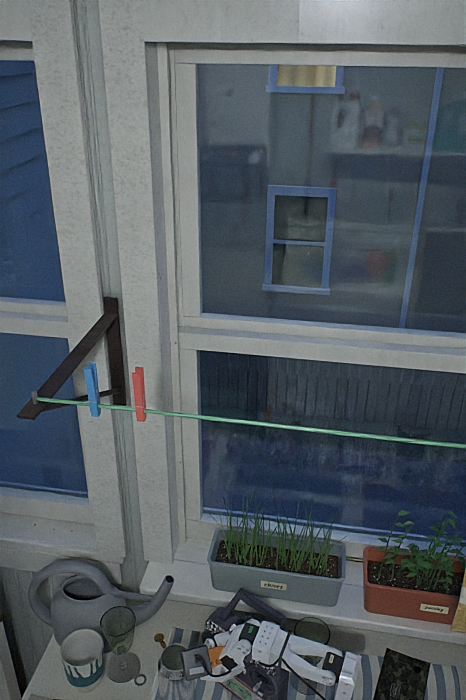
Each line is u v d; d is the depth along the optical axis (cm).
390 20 77.2
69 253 100.1
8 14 84.8
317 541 123.8
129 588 137.2
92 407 76.7
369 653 124.9
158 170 95.6
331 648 96.0
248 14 79.7
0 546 136.9
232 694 117.0
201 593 122.8
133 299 101.9
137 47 83.9
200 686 118.4
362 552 128.8
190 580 125.7
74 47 85.5
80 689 115.5
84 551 132.6
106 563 133.0
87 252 99.4
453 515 110.9
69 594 129.0
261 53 91.7
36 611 124.8
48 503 138.4
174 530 129.3
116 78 86.2
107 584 121.2
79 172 93.5
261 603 112.3
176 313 109.2
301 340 109.5
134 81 86.0
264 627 98.4
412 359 106.6
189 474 127.4
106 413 113.9
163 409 111.2
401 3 76.2
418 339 108.3
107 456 118.7
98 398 76.9
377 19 77.4
